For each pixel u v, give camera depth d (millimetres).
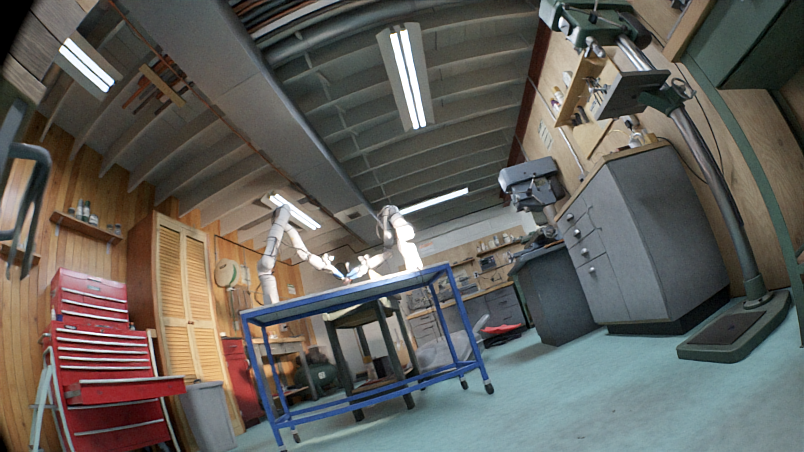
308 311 1764
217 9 873
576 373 1368
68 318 697
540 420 969
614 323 1703
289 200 3231
